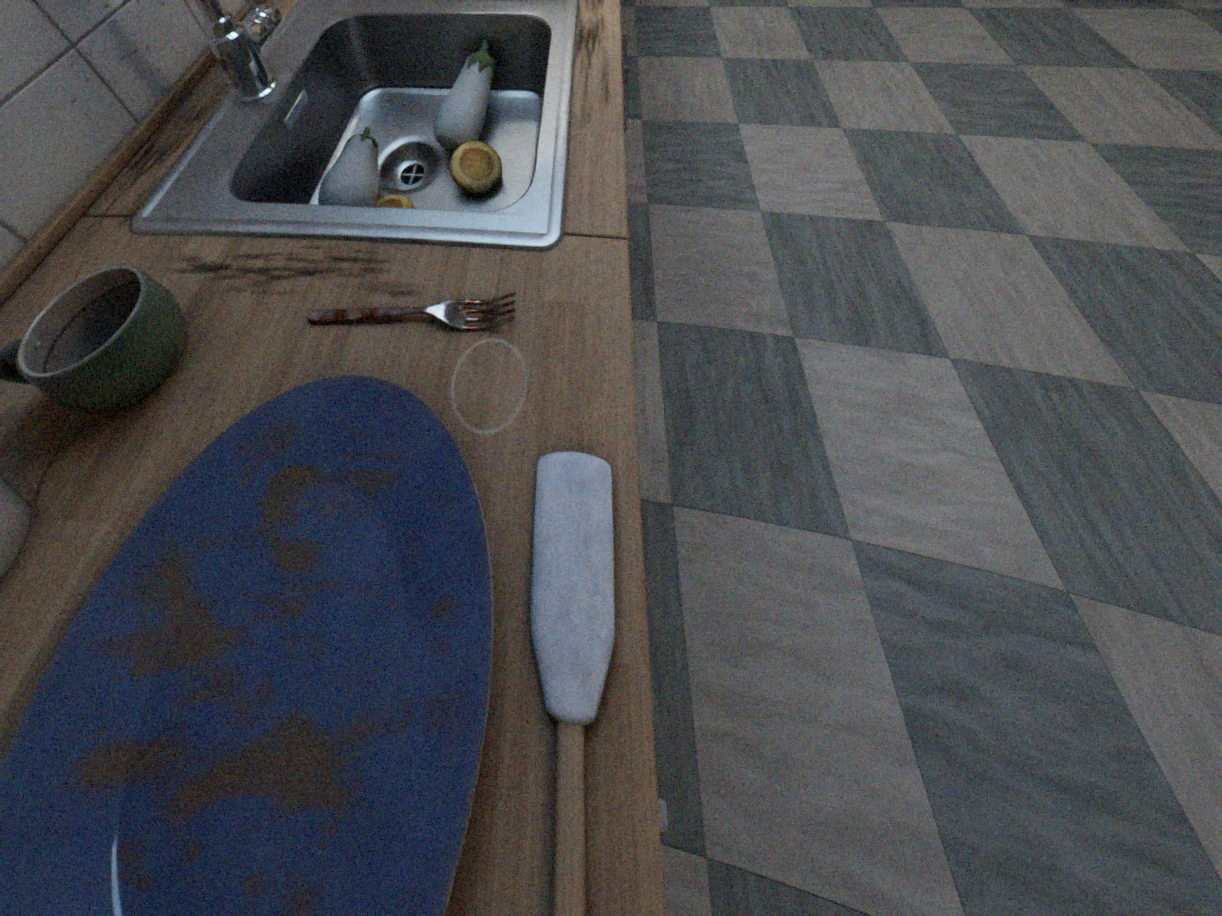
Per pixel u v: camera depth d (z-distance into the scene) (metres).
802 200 1.539
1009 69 1.862
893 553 1.031
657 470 1.122
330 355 0.489
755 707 0.923
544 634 0.355
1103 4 2.075
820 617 0.982
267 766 0.334
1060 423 1.159
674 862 0.845
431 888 0.296
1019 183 1.546
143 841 0.325
